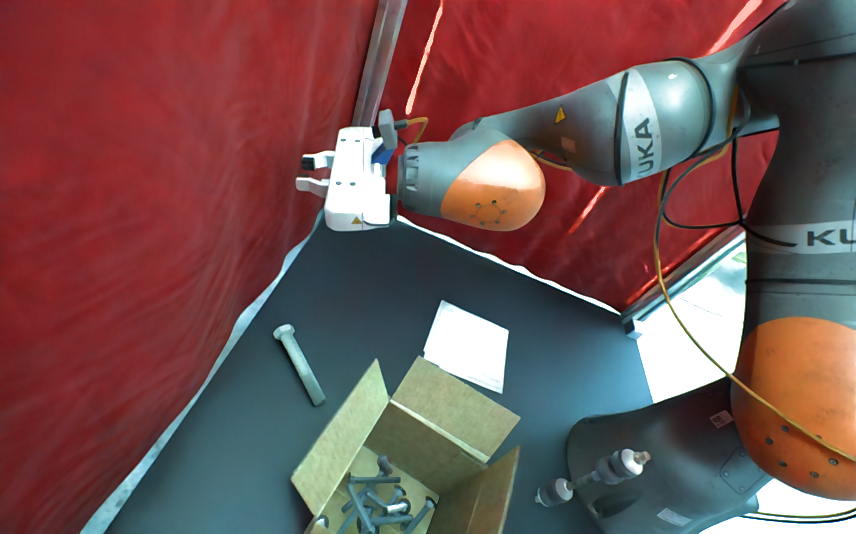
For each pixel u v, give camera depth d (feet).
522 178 1.604
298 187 1.656
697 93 1.352
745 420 1.453
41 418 0.945
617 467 1.571
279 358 2.075
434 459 1.719
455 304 2.835
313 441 1.862
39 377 0.878
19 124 0.608
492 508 1.281
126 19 0.687
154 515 1.480
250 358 2.018
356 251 2.826
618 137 1.401
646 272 3.195
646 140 1.404
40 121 0.635
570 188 2.813
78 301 0.884
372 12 2.148
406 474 1.897
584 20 2.110
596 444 2.200
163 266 1.119
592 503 2.133
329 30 1.692
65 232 0.772
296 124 1.702
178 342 1.413
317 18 1.506
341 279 2.598
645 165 1.480
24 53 0.572
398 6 2.091
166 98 0.857
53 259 0.773
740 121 1.505
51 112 0.645
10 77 0.569
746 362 1.476
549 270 3.359
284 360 2.078
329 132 2.232
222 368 1.933
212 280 1.512
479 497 1.434
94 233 0.841
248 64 1.216
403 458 1.833
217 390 1.857
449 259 3.155
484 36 2.250
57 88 0.636
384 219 1.544
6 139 0.600
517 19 2.162
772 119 1.468
